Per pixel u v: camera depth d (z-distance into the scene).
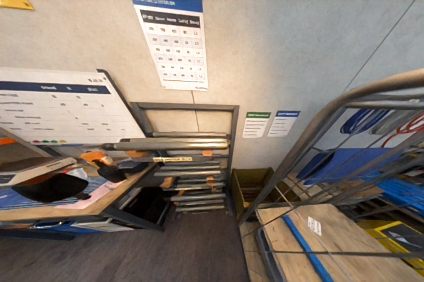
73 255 0.750
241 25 0.422
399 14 0.437
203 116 0.691
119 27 0.400
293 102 0.674
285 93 0.629
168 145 0.341
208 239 0.863
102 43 0.425
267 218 0.467
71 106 0.542
